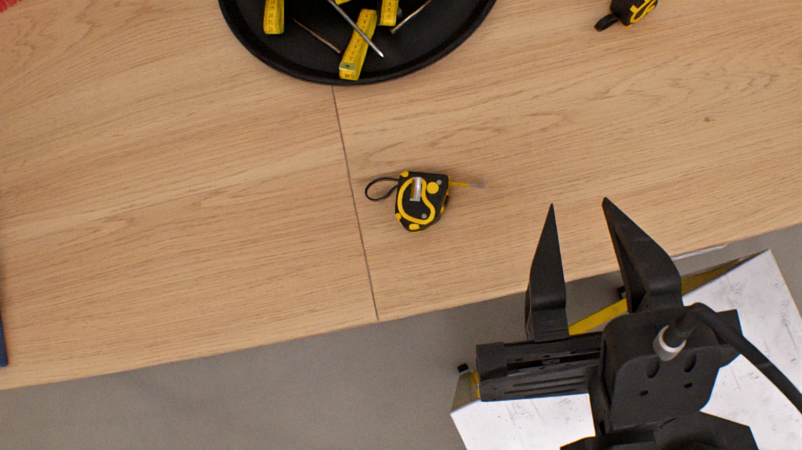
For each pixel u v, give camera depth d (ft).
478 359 1.187
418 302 2.691
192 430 5.614
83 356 2.765
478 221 2.721
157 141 2.886
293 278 2.744
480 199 2.734
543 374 1.123
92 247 2.837
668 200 2.673
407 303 2.693
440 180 2.635
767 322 2.668
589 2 2.829
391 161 2.787
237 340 2.723
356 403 5.548
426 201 2.619
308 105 2.853
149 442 5.625
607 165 2.715
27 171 2.926
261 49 2.857
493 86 2.803
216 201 2.821
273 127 2.851
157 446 5.614
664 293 1.201
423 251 2.720
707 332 0.863
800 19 2.746
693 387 0.892
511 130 2.768
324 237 2.760
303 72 2.812
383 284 2.712
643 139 2.719
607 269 2.653
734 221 2.637
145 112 2.914
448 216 2.734
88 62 2.984
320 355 5.632
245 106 2.876
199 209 2.822
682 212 2.661
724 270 3.080
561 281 1.217
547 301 1.200
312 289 2.731
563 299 1.198
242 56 2.915
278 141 2.839
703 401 0.915
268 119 2.858
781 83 2.708
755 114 2.697
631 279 1.320
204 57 2.930
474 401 2.734
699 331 0.863
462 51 2.837
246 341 2.720
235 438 5.577
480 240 2.709
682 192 2.673
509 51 2.821
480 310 5.587
